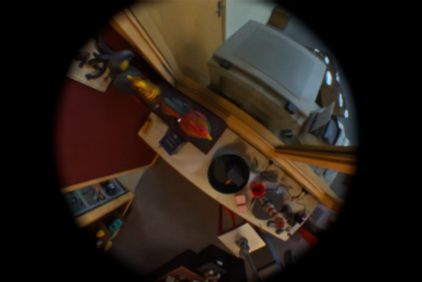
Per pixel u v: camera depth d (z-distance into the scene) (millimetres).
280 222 454
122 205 1516
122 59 289
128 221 1790
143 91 361
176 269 1137
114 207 1247
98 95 425
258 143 639
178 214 1633
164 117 614
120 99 575
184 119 409
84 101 369
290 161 592
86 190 1334
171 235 1635
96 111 464
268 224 684
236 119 655
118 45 346
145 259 1706
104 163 732
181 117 420
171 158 849
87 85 341
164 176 1693
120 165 961
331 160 211
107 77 397
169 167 1686
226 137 797
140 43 319
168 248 1632
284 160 608
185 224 1608
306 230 641
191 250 1565
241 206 669
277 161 618
